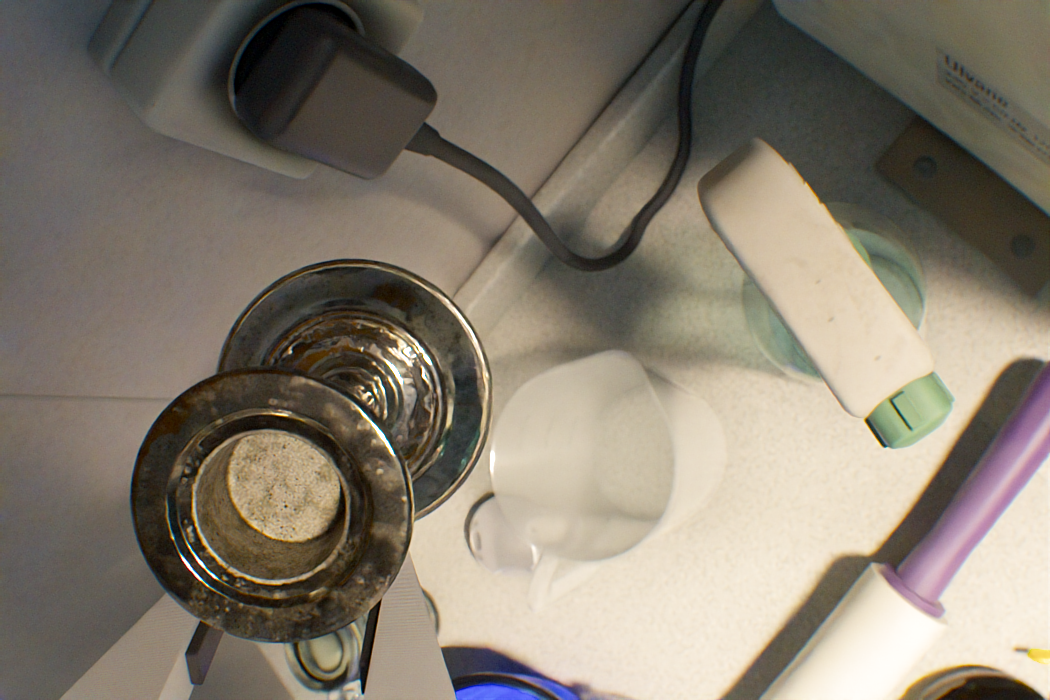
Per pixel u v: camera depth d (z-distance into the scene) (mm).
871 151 405
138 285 305
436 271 442
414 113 235
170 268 311
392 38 240
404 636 130
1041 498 356
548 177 450
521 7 338
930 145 388
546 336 483
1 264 255
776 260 209
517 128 399
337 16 219
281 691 801
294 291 228
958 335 380
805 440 411
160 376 350
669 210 454
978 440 372
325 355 227
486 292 460
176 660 121
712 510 431
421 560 511
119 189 269
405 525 123
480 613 489
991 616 362
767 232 211
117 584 446
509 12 336
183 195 290
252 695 750
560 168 442
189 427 120
